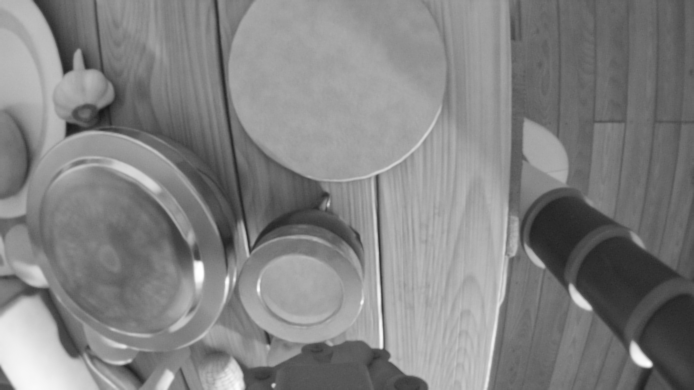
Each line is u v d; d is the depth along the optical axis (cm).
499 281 35.1
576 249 46.4
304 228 24.5
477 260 34.5
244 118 29.9
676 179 117.6
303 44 28.0
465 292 35.6
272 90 29.2
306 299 29.8
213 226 25.9
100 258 26.5
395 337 37.4
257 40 28.0
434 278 35.1
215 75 29.8
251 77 28.9
